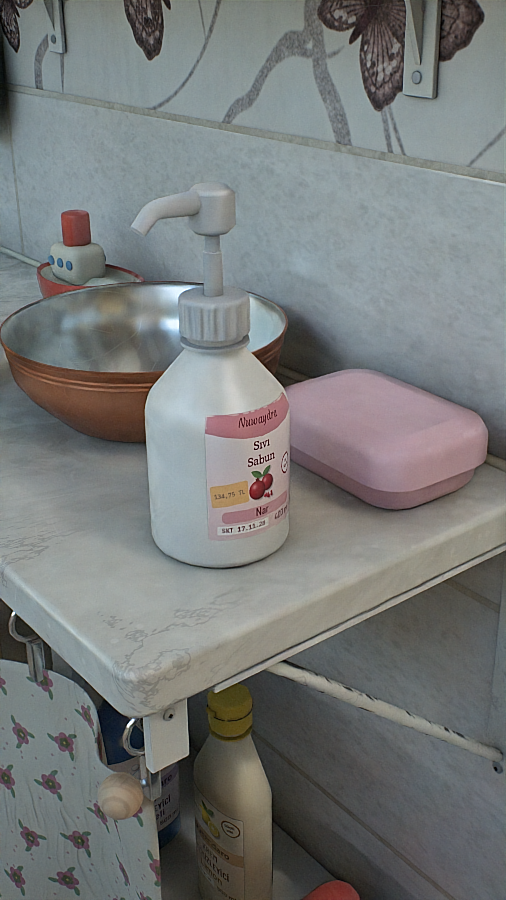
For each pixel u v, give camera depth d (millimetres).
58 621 468
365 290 648
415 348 627
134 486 580
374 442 536
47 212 952
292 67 646
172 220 795
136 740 833
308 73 636
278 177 685
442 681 691
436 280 599
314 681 513
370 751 777
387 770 767
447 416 559
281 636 474
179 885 859
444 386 617
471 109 547
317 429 563
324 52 621
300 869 872
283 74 654
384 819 787
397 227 612
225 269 758
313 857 886
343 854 846
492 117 538
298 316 707
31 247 996
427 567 526
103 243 887
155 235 820
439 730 599
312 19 621
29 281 945
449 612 667
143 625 460
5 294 910
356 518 544
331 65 619
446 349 608
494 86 532
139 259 848
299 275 694
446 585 663
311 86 637
